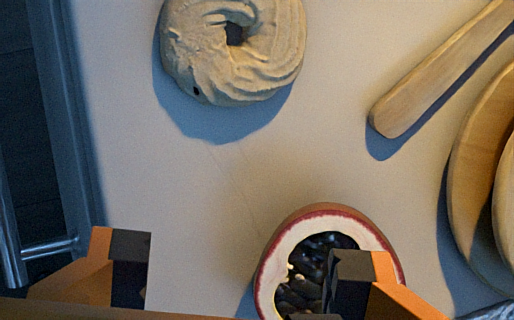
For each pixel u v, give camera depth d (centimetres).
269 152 44.3
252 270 45.7
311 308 43.8
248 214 44.8
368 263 26.7
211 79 41.1
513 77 45.5
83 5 40.1
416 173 46.9
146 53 41.5
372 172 46.1
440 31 45.2
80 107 42.6
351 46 44.1
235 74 41.3
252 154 44.1
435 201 47.6
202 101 41.9
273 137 44.2
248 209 44.8
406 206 47.2
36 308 21.9
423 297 48.9
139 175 42.8
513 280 48.7
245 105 42.4
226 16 40.9
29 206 125.5
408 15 44.5
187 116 42.7
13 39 119.3
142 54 41.4
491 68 46.5
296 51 41.9
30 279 128.2
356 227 42.7
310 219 42.6
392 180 46.6
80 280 24.4
